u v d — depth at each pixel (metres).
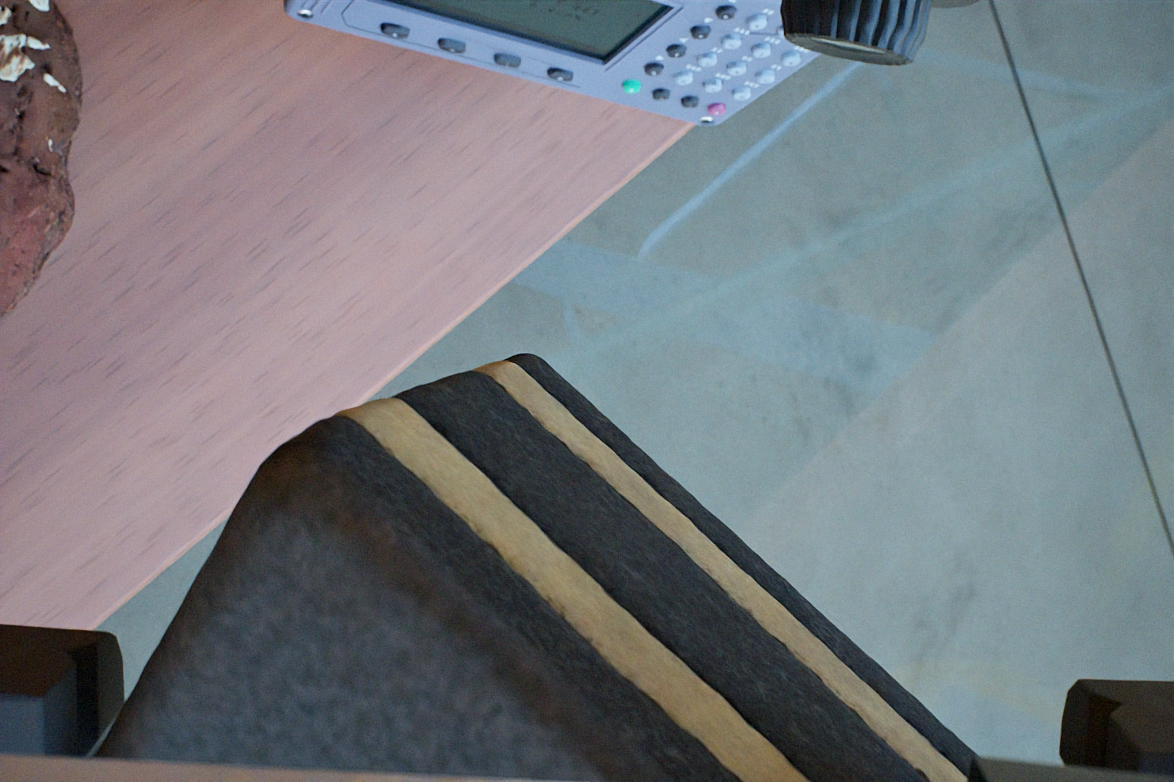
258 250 0.446
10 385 0.420
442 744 0.101
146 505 0.442
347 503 0.103
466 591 0.102
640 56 0.387
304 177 0.449
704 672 0.118
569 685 0.101
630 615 0.118
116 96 0.421
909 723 0.141
